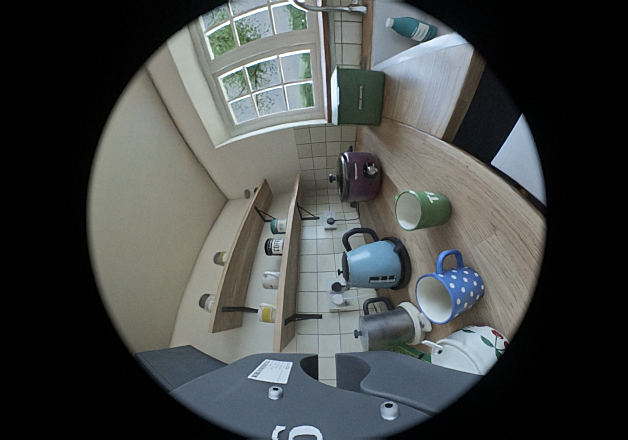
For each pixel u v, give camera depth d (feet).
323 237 2.359
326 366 0.995
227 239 2.525
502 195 0.208
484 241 0.296
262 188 2.687
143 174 1.013
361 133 1.835
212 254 2.267
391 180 1.188
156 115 0.958
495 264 0.228
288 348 1.193
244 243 1.893
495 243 0.241
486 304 0.222
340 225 2.511
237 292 1.495
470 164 0.341
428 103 0.472
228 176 2.830
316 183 3.171
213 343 1.115
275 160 2.599
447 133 0.442
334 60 1.084
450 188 0.494
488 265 0.261
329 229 2.457
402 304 0.840
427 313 0.398
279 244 1.801
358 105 1.030
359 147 2.066
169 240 1.562
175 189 1.730
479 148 0.514
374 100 0.966
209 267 2.054
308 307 1.568
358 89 0.899
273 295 1.726
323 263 2.020
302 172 2.880
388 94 0.840
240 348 1.137
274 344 0.836
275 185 3.215
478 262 0.315
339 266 1.959
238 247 1.718
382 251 1.056
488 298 0.222
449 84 0.279
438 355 0.233
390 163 1.153
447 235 0.534
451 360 0.167
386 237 1.273
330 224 2.406
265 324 1.419
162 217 1.443
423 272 0.728
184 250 1.894
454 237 0.481
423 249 0.753
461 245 0.429
